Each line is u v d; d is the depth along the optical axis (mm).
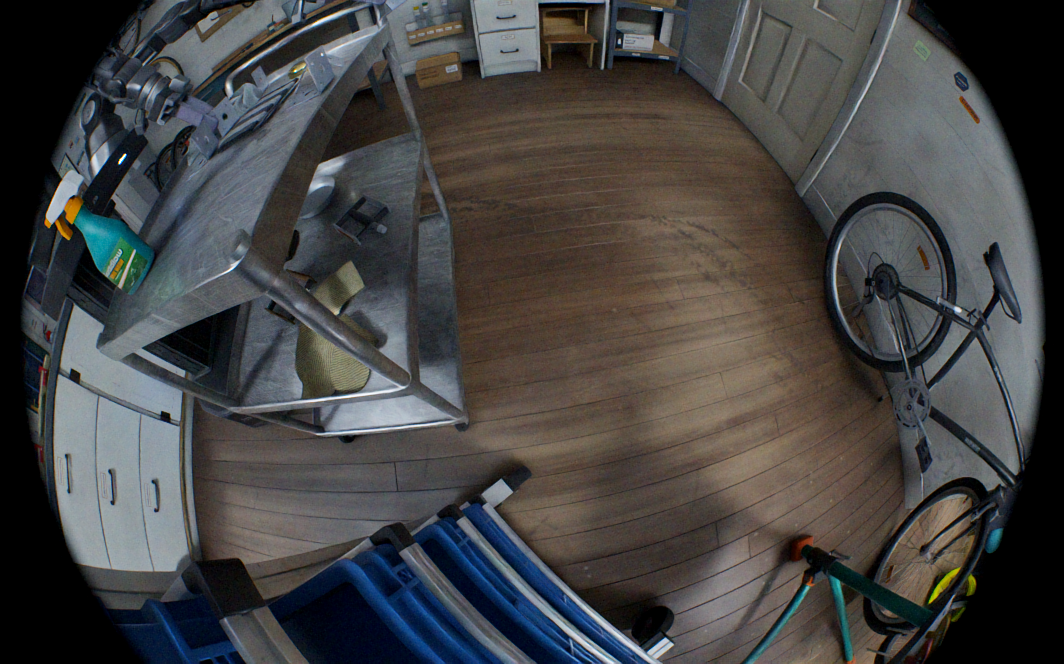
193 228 214
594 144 1363
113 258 136
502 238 1151
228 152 279
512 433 890
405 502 816
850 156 819
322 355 482
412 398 784
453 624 189
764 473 787
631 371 944
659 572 705
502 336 1004
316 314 241
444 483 838
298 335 505
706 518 756
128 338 153
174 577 76
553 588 460
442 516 382
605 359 962
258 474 830
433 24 1528
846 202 946
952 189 311
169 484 616
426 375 807
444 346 836
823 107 846
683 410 889
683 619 629
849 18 361
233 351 484
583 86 1630
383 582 174
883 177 671
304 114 273
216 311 181
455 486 835
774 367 918
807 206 1216
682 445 849
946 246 359
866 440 763
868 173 750
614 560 733
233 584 59
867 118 620
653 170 1284
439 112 1564
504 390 939
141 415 563
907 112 382
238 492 794
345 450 876
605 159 1315
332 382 467
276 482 823
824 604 530
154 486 525
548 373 953
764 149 1402
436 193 888
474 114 1522
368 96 1802
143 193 1262
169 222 238
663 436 864
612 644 379
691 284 1051
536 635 268
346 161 711
